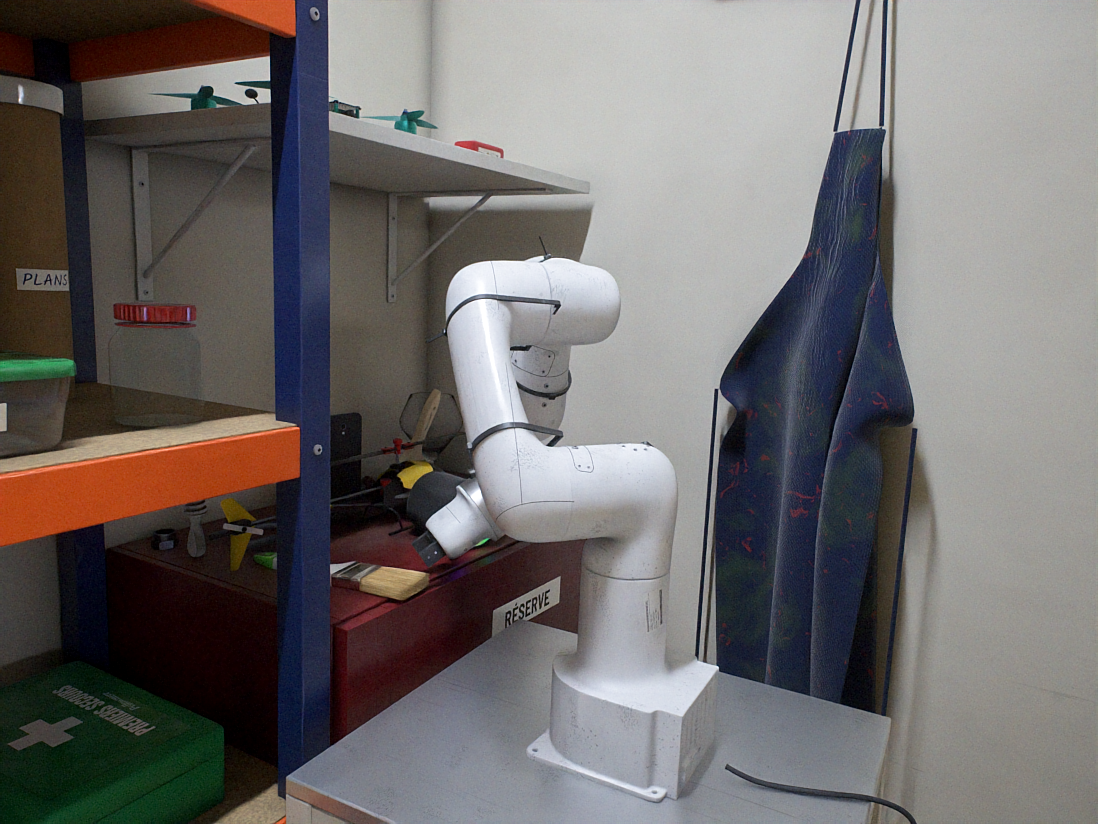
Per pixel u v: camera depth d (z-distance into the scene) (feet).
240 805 2.568
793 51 3.660
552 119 4.317
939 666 3.641
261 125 2.615
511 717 2.621
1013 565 3.446
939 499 3.561
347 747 2.421
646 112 4.045
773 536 3.913
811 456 3.444
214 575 3.047
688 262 4.021
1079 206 3.189
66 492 1.818
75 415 2.376
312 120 2.278
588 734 2.305
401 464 3.751
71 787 2.229
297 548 2.443
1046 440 3.333
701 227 3.967
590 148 4.223
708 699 2.410
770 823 2.160
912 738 3.737
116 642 3.331
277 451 2.311
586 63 4.180
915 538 3.630
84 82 3.060
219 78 3.532
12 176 2.421
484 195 4.436
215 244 3.605
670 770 2.232
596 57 4.148
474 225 4.650
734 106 3.820
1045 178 3.234
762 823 2.159
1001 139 3.294
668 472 2.314
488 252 4.622
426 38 4.613
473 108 4.563
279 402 2.410
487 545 3.514
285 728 2.565
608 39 4.104
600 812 2.172
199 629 3.037
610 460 2.243
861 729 2.646
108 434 2.130
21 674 3.117
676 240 4.040
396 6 4.385
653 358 4.175
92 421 2.296
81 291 2.982
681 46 3.917
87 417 2.353
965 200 3.382
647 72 4.019
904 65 3.441
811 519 3.453
